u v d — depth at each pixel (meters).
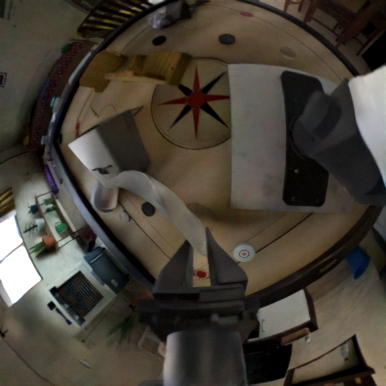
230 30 0.140
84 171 0.324
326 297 0.723
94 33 0.184
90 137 0.144
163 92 0.214
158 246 0.310
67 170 0.338
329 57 0.080
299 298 0.721
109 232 0.343
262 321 0.758
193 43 0.170
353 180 0.057
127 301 1.550
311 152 0.076
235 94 0.172
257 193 0.203
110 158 0.171
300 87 0.132
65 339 0.395
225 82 0.184
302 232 0.212
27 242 0.877
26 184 1.186
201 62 0.181
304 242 0.214
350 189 0.066
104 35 0.205
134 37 0.182
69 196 1.491
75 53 0.614
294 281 0.220
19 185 1.031
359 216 0.162
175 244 0.293
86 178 0.328
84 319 0.759
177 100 0.212
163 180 0.260
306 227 0.207
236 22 0.125
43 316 0.387
